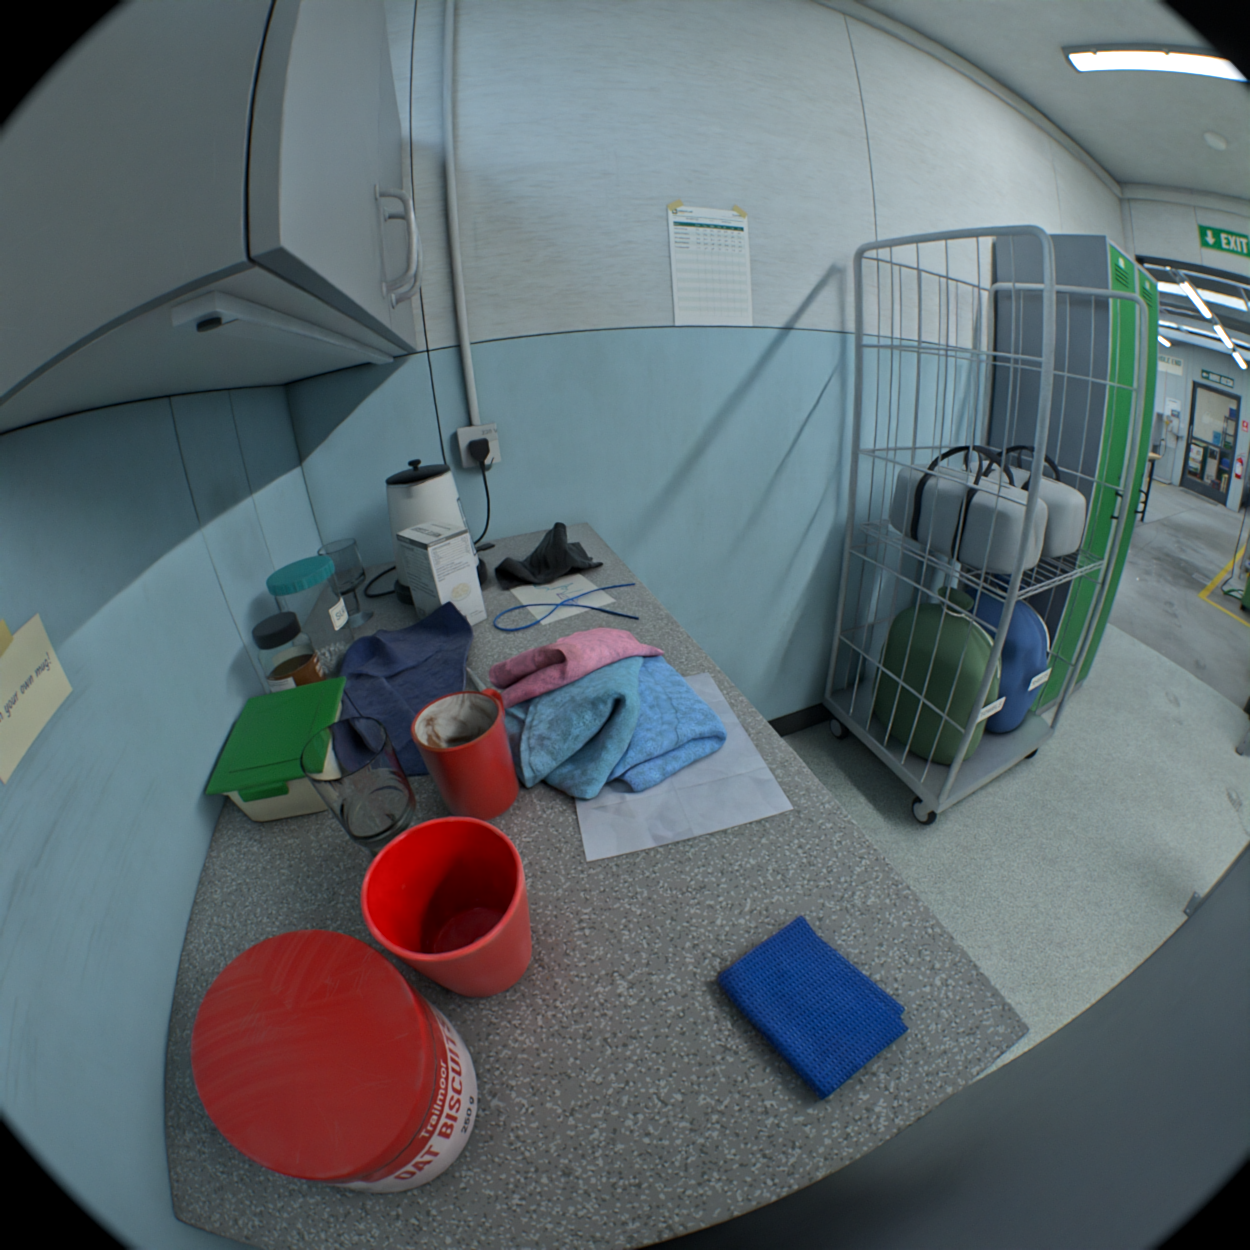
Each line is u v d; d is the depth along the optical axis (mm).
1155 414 5747
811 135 900
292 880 357
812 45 745
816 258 1075
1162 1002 146
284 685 530
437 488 796
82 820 210
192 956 265
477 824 313
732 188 934
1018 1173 98
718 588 1422
